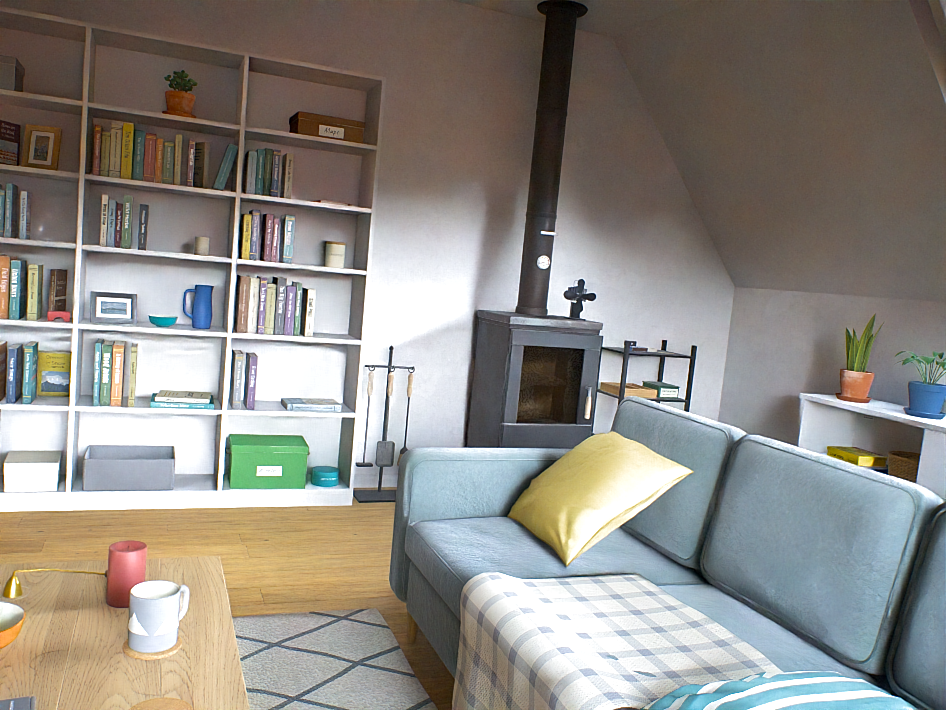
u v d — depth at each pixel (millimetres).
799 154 3692
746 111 3806
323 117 3530
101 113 3315
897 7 2858
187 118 3317
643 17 3940
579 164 4323
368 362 4044
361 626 2508
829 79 3294
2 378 3291
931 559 1444
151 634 1345
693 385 4778
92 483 3368
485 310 4033
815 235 3936
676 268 4630
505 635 1581
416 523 2276
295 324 3604
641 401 2394
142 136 3289
